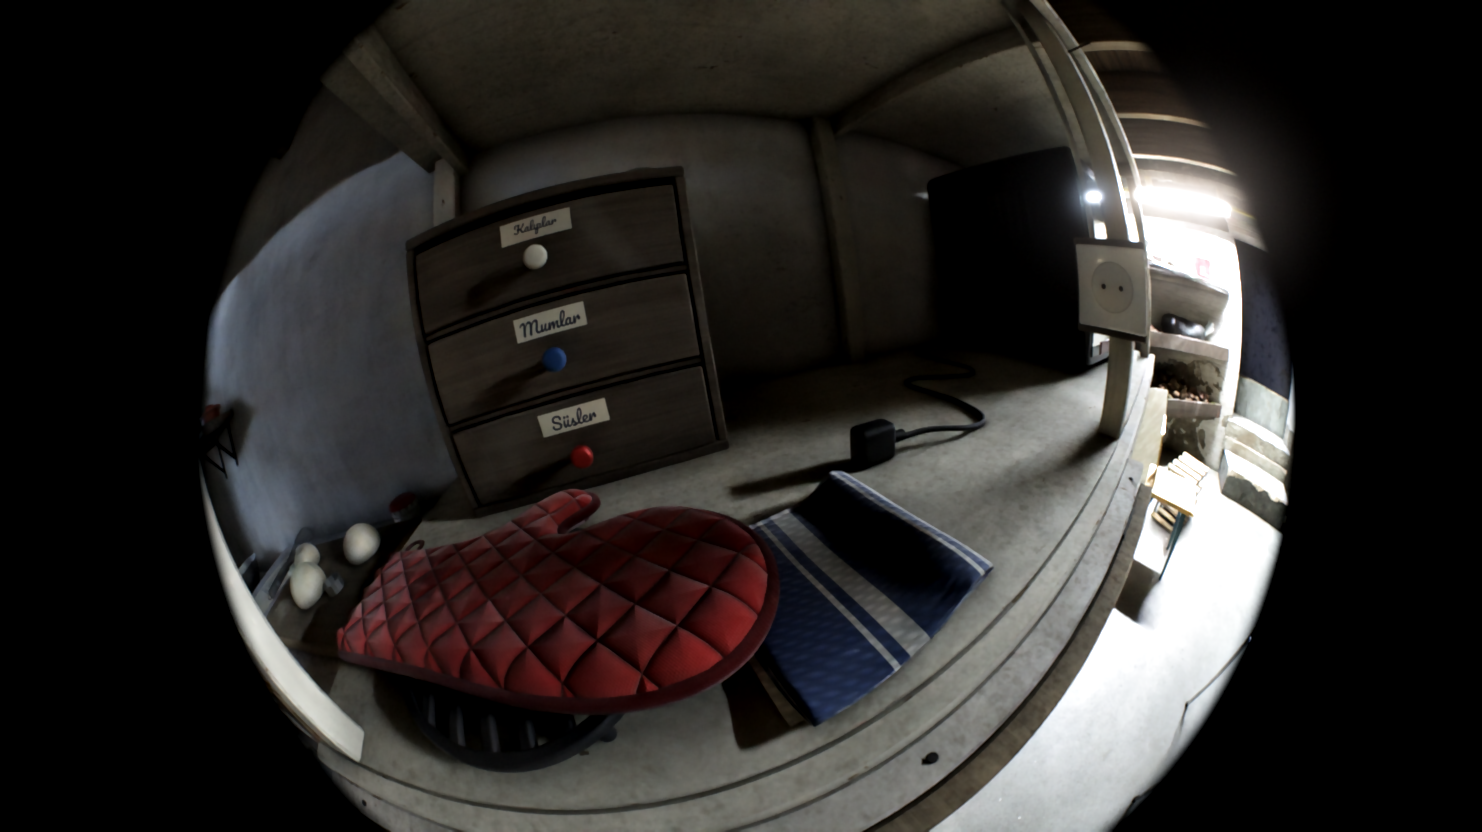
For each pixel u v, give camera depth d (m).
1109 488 0.161
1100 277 0.181
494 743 0.068
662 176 0.268
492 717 0.081
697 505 0.273
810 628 0.141
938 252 0.673
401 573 0.129
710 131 0.481
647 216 0.273
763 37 0.253
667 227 0.283
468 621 0.106
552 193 0.234
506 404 0.270
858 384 0.531
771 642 0.137
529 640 0.101
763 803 0.067
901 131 0.542
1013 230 0.455
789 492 0.272
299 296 0.200
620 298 0.287
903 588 0.150
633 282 0.289
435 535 0.250
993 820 0.214
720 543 0.156
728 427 0.435
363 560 0.242
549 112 0.322
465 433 0.258
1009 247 0.481
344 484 0.351
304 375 0.254
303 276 0.194
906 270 0.719
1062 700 0.442
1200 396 0.716
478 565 0.146
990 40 0.151
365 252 0.284
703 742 0.095
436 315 0.219
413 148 0.212
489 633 0.101
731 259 0.570
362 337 0.328
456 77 0.140
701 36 0.240
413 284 0.200
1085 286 0.202
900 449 0.307
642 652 0.100
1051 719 0.410
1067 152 0.260
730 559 0.145
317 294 0.236
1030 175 0.358
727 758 0.088
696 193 0.512
